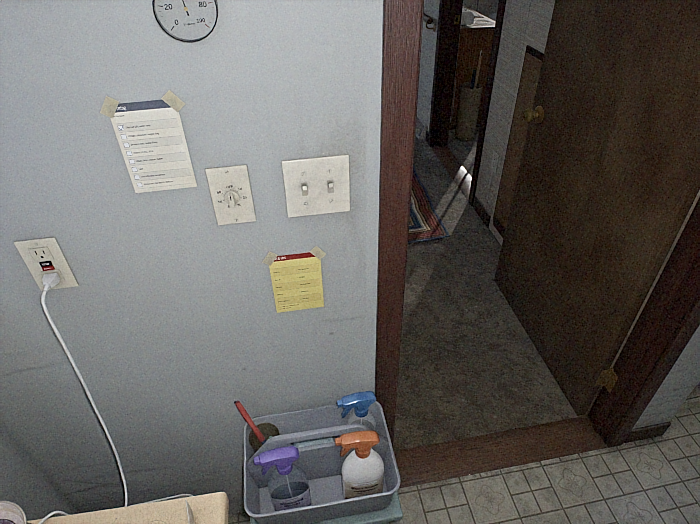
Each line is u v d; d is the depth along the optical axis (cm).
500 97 244.3
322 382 118.0
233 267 91.2
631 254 138.8
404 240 92.3
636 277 137.9
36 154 71.3
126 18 62.3
